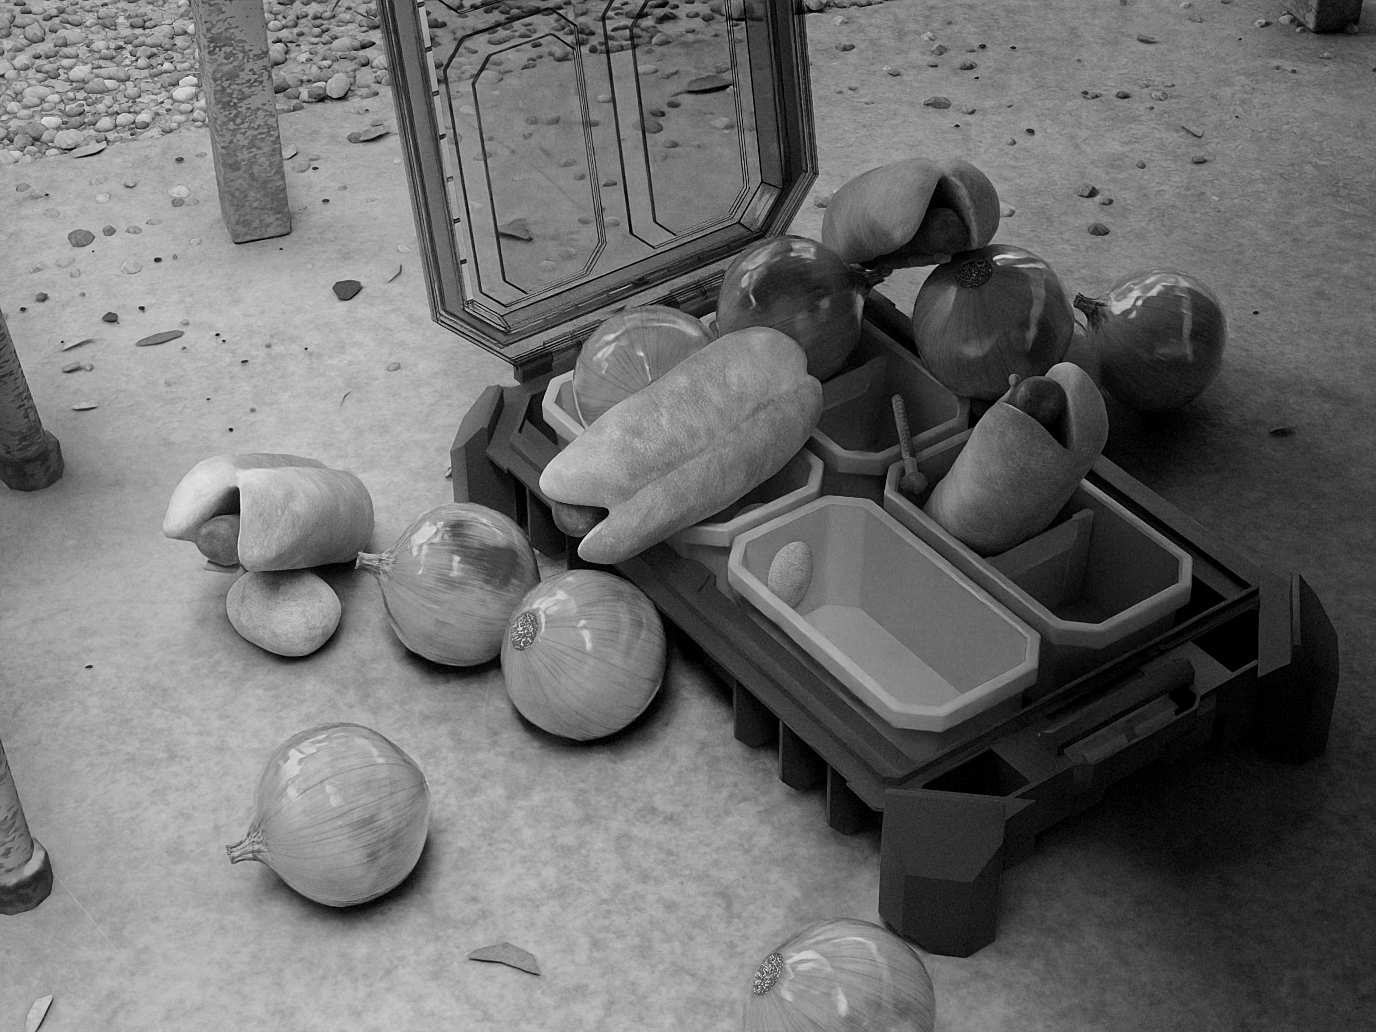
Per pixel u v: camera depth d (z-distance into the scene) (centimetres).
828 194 153.8
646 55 167.9
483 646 118.6
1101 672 112.0
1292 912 109.4
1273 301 145.0
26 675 122.2
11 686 121.6
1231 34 169.0
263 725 119.3
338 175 156.9
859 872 111.6
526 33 170.9
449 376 140.5
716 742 118.0
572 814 114.5
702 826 113.8
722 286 128.5
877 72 165.8
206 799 115.6
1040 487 111.5
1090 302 134.1
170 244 151.1
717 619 115.0
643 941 108.7
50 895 111.2
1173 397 133.4
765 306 125.9
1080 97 162.9
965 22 170.8
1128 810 114.2
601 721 114.8
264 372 141.0
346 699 120.5
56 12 174.1
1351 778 115.6
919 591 118.3
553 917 109.8
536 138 159.9
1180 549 116.8
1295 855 112.0
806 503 120.7
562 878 111.5
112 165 158.2
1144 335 132.0
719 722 119.0
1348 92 162.9
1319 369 139.8
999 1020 105.1
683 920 109.6
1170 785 115.4
